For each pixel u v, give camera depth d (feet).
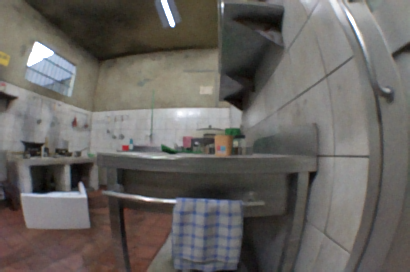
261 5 1.612
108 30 8.038
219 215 1.112
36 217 3.188
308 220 1.279
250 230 3.630
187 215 1.127
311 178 1.359
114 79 11.302
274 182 1.410
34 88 5.903
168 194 1.508
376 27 0.408
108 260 2.913
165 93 10.724
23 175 4.123
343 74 0.854
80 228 4.103
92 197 7.559
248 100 4.641
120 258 1.370
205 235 1.073
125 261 1.377
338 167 0.959
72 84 8.984
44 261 1.972
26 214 2.968
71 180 8.016
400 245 0.229
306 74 1.424
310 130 1.300
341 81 0.892
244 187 1.439
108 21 7.236
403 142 0.369
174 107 10.572
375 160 0.572
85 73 10.055
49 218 3.484
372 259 0.379
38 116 6.407
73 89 9.069
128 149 9.417
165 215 6.433
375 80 0.458
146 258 3.307
